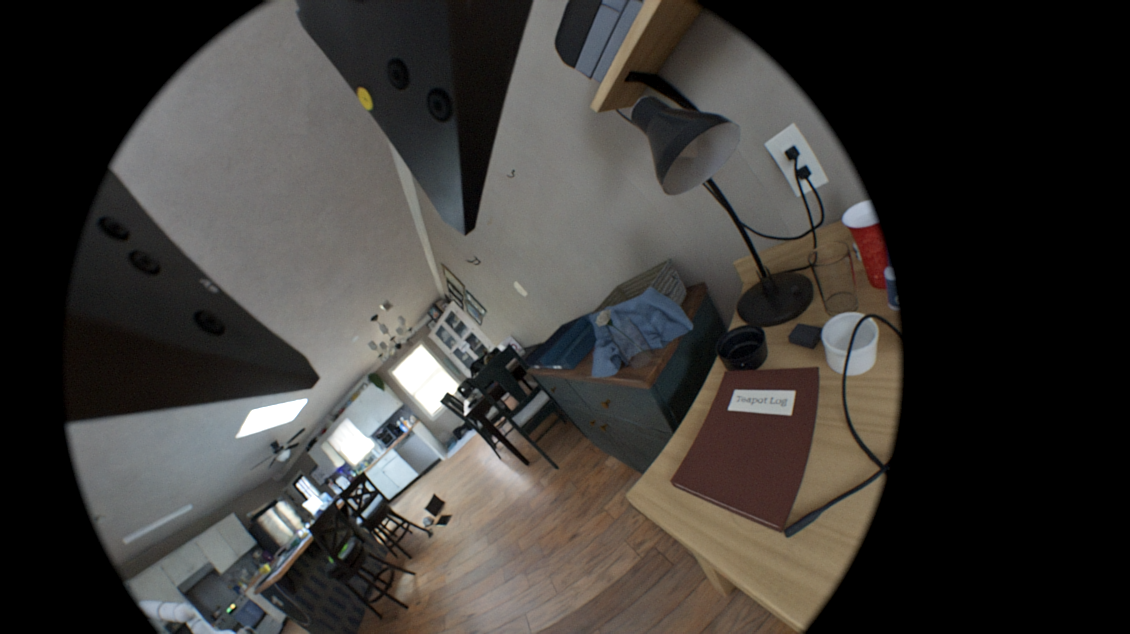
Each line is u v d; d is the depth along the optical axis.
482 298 2.314
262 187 0.580
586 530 0.876
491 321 2.775
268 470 3.316
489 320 2.819
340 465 4.217
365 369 4.209
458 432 4.330
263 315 1.200
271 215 0.743
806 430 0.075
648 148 0.277
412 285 2.957
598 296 0.862
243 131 0.299
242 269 0.809
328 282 1.594
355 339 2.852
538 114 0.382
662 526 0.178
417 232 2.006
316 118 0.496
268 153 0.470
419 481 3.900
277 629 1.056
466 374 4.654
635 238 0.509
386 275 2.250
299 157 0.610
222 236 0.569
